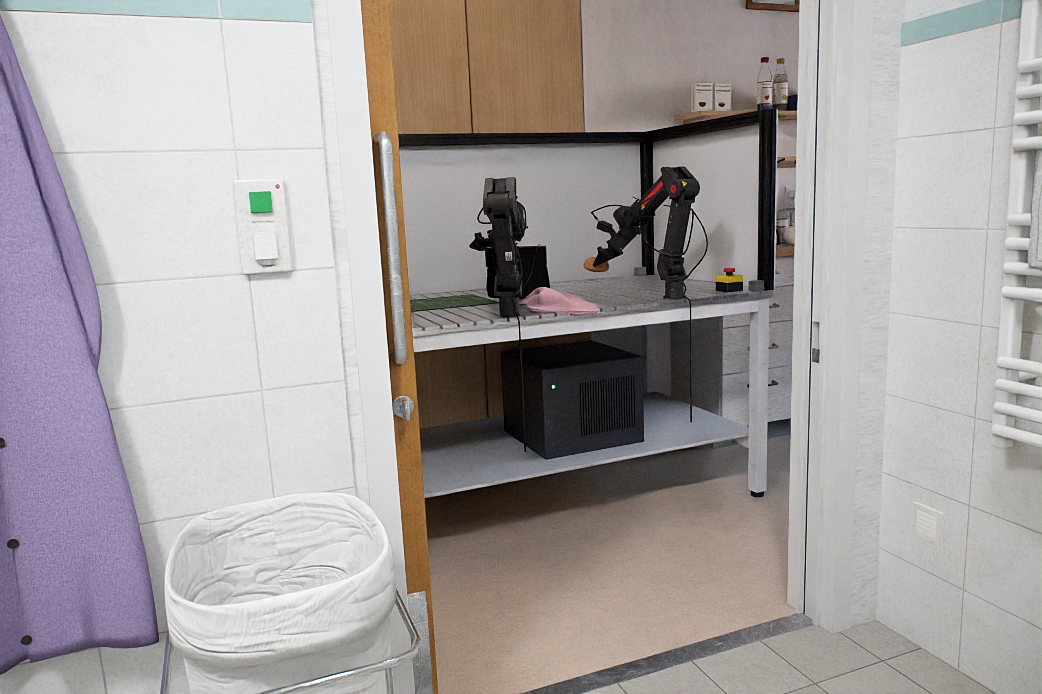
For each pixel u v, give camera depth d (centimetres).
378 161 139.0
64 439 117.3
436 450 274.3
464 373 322.0
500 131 311.4
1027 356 151.8
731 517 263.1
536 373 257.9
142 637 125.7
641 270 332.5
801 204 185.5
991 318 158.1
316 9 125.7
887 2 168.1
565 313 235.7
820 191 179.2
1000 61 150.4
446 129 303.2
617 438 268.9
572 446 262.3
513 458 262.1
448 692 175.7
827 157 174.4
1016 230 142.2
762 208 261.5
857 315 178.4
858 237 174.9
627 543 246.9
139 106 117.8
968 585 170.2
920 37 166.3
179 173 121.3
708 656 184.9
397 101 294.5
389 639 116.6
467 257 304.9
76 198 116.6
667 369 358.8
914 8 167.9
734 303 261.3
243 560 130.6
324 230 130.8
